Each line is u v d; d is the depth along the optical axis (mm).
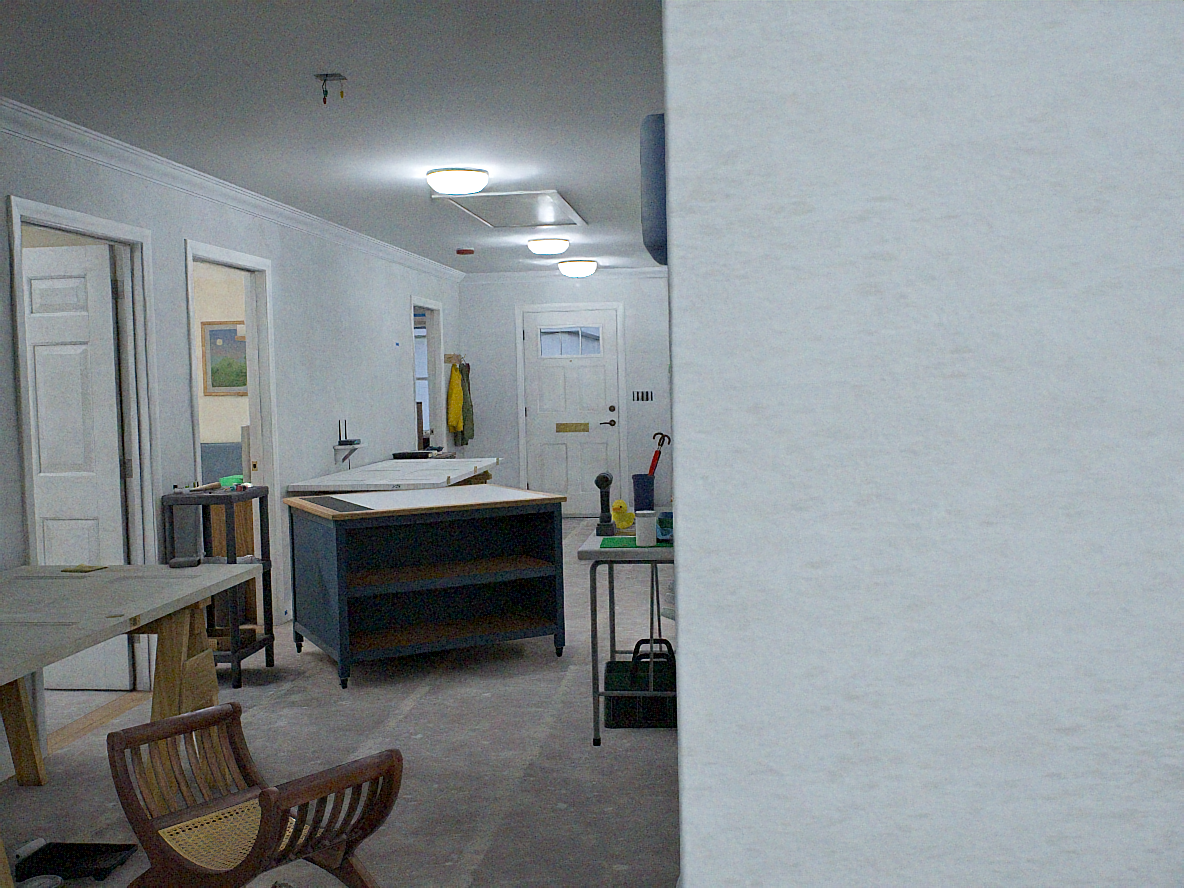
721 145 567
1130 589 557
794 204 564
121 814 3843
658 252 834
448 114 4599
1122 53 544
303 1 3199
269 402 6762
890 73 556
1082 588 560
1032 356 556
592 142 5216
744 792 583
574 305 11459
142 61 3747
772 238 566
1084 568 559
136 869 3402
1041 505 560
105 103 4286
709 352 573
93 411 5333
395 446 9295
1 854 2798
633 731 4606
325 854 2717
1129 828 564
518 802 3864
